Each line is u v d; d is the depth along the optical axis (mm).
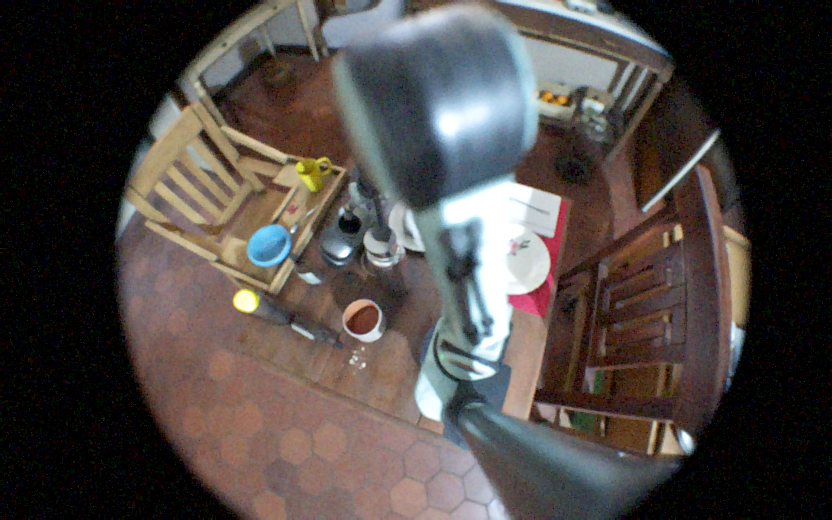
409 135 82
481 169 101
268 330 645
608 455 78
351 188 437
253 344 631
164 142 611
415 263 714
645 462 63
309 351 626
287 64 2254
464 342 239
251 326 649
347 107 84
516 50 78
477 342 224
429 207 114
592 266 757
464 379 416
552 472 86
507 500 108
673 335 413
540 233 736
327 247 571
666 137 1521
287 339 637
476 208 121
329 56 2394
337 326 650
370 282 694
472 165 97
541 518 73
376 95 77
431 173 95
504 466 125
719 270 366
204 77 1920
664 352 419
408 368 611
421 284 690
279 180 812
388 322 653
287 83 2260
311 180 739
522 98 84
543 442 115
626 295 574
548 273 697
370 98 77
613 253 674
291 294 682
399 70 77
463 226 128
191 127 674
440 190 104
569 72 1874
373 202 421
